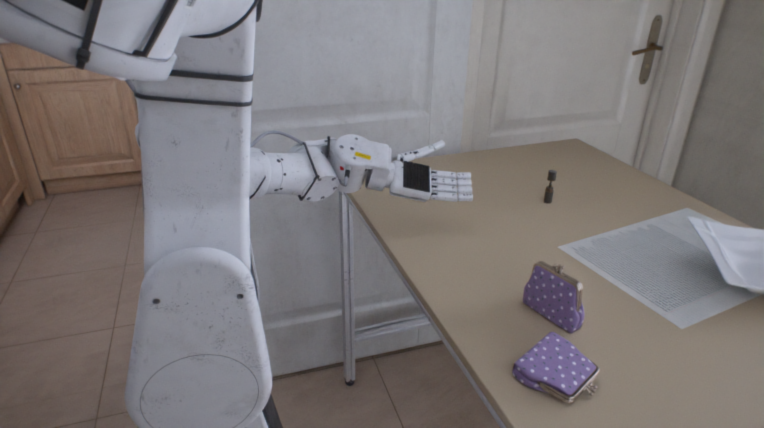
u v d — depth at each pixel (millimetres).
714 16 1814
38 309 2196
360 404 1775
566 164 1556
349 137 1068
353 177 1067
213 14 370
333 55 1438
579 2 1776
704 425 735
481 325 915
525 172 1501
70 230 2769
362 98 1517
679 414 751
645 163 2118
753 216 1822
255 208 1566
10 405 1757
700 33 1830
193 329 558
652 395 781
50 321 2131
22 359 1943
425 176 1115
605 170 1520
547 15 1761
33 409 1743
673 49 1922
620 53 1914
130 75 298
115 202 3056
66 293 2294
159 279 522
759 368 833
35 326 2103
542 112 1924
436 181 1129
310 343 1851
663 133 2014
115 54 283
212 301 550
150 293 526
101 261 2516
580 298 876
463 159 1582
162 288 527
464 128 1709
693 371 825
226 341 577
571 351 824
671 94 1956
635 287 1019
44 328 2093
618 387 794
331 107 1502
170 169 530
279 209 1591
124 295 2286
